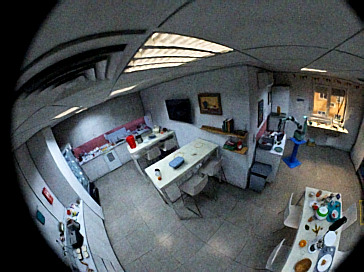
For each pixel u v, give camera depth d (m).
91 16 0.069
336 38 0.128
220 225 1.668
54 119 0.825
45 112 0.300
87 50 0.155
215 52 0.673
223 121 1.869
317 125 2.554
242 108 1.706
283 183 2.174
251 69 1.539
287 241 0.965
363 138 1.013
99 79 0.441
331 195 0.719
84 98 0.824
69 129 2.213
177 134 3.328
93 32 0.122
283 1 0.102
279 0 0.104
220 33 0.344
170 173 1.713
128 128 4.378
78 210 0.947
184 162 1.937
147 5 0.122
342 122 2.015
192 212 2.016
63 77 0.169
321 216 0.631
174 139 3.247
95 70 0.325
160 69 0.918
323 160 2.233
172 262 1.005
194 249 1.262
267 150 2.154
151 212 2.024
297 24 0.181
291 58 0.749
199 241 1.407
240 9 0.177
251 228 1.469
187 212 2.025
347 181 1.154
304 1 0.068
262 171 2.003
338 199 0.681
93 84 0.454
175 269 0.877
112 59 0.293
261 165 2.159
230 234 1.458
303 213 0.891
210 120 2.254
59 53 0.078
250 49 0.594
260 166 2.141
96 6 0.055
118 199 2.288
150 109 4.009
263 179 1.966
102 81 0.495
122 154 3.779
